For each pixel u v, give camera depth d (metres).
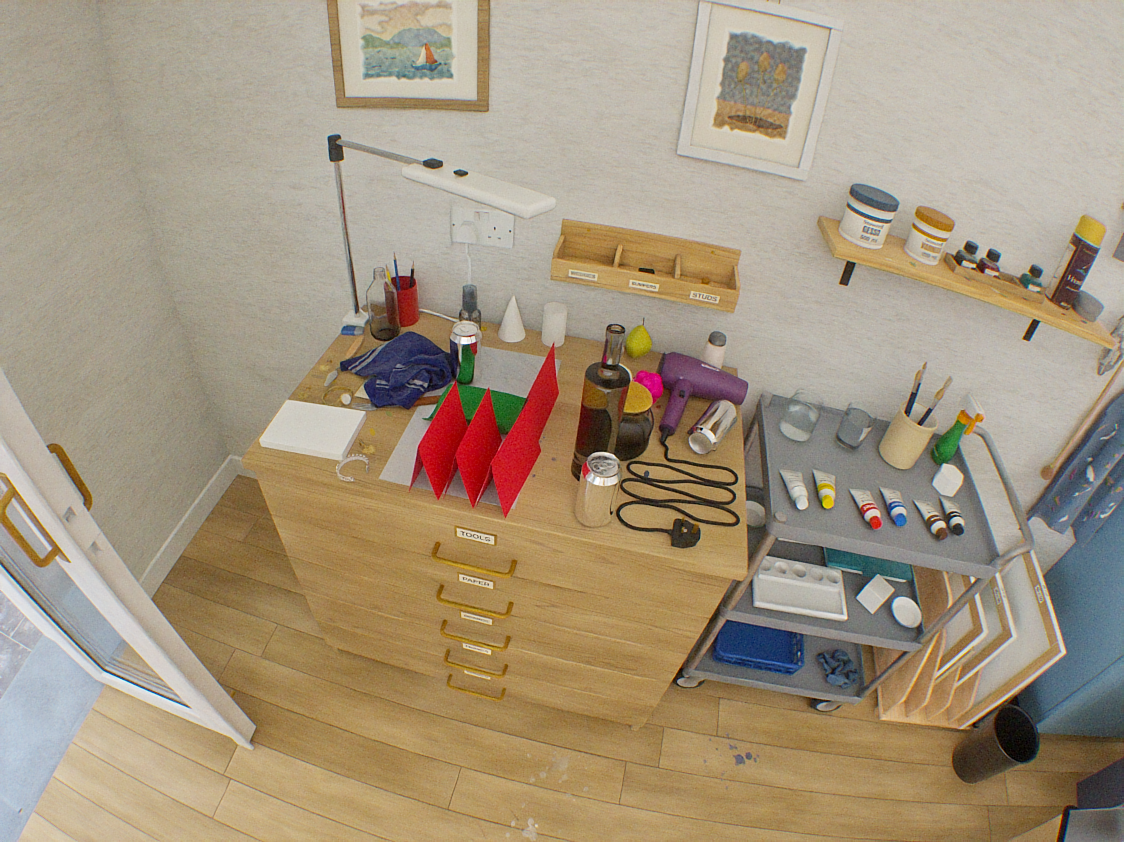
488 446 1.073
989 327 1.057
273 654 1.706
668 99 0.983
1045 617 1.178
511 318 1.344
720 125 0.982
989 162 0.836
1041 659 1.150
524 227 1.257
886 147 0.903
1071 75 0.649
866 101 0.860
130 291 1.497
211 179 1.352
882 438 1.230
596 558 1.021
